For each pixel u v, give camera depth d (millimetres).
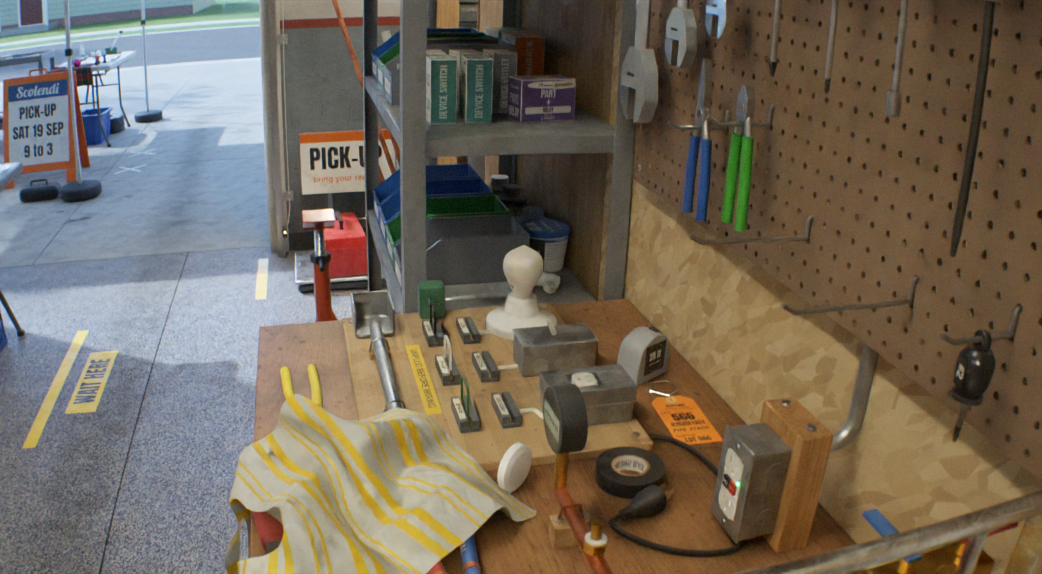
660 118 1202
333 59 3951
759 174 947
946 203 646
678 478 946
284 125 4014
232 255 4190
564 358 1143
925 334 686
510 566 798
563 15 1665
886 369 781
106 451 2479
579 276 1702
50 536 2060
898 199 709
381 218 1883
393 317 1230
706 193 1006
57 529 2092
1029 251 556
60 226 4612
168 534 2135
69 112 5500
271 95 3848
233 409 2778
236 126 7405
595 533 747
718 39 1006
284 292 3754
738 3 947
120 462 2430
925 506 726
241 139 6860
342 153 4103
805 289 874
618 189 1381
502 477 889
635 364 1140
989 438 610
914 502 742
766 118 918
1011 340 585
